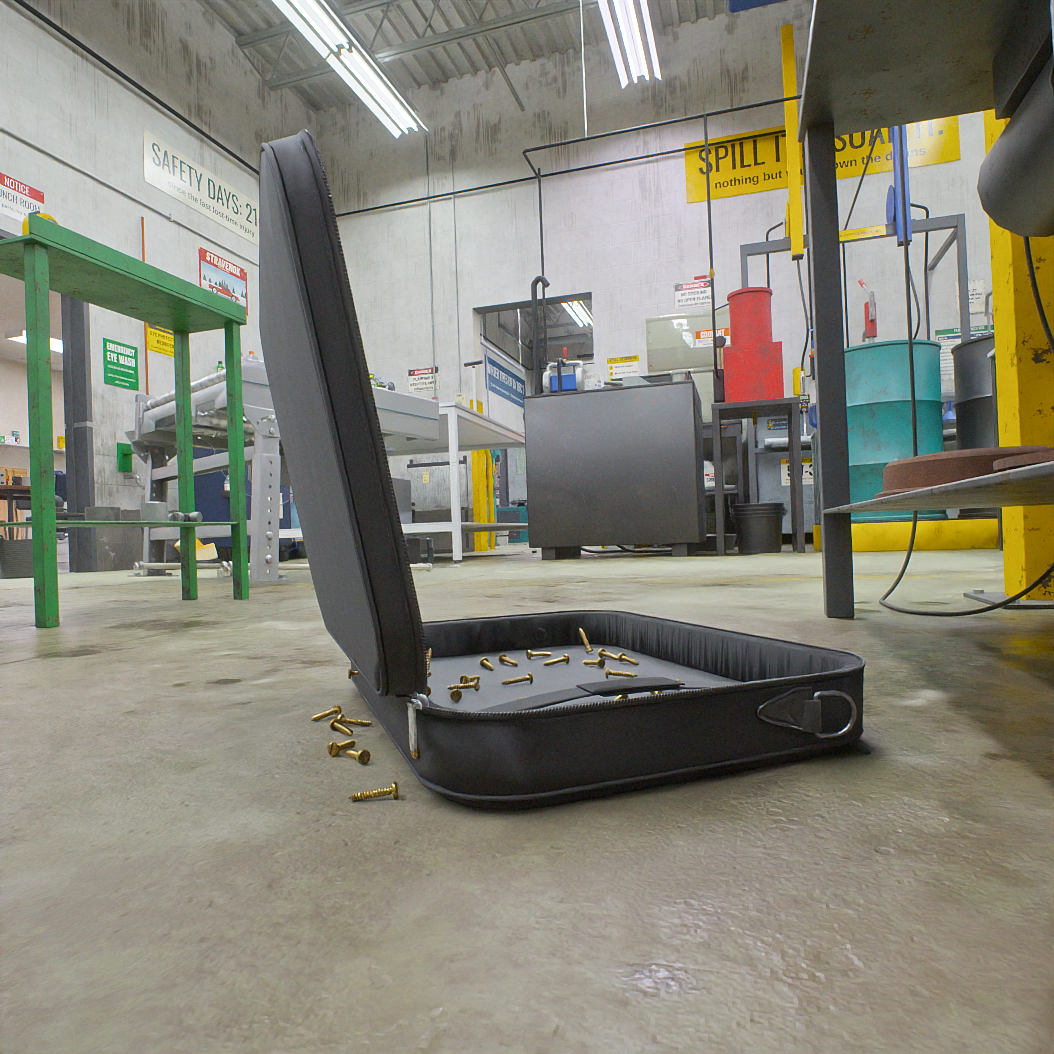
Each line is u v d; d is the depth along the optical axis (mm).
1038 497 594
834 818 346
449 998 221
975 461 797
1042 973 220
